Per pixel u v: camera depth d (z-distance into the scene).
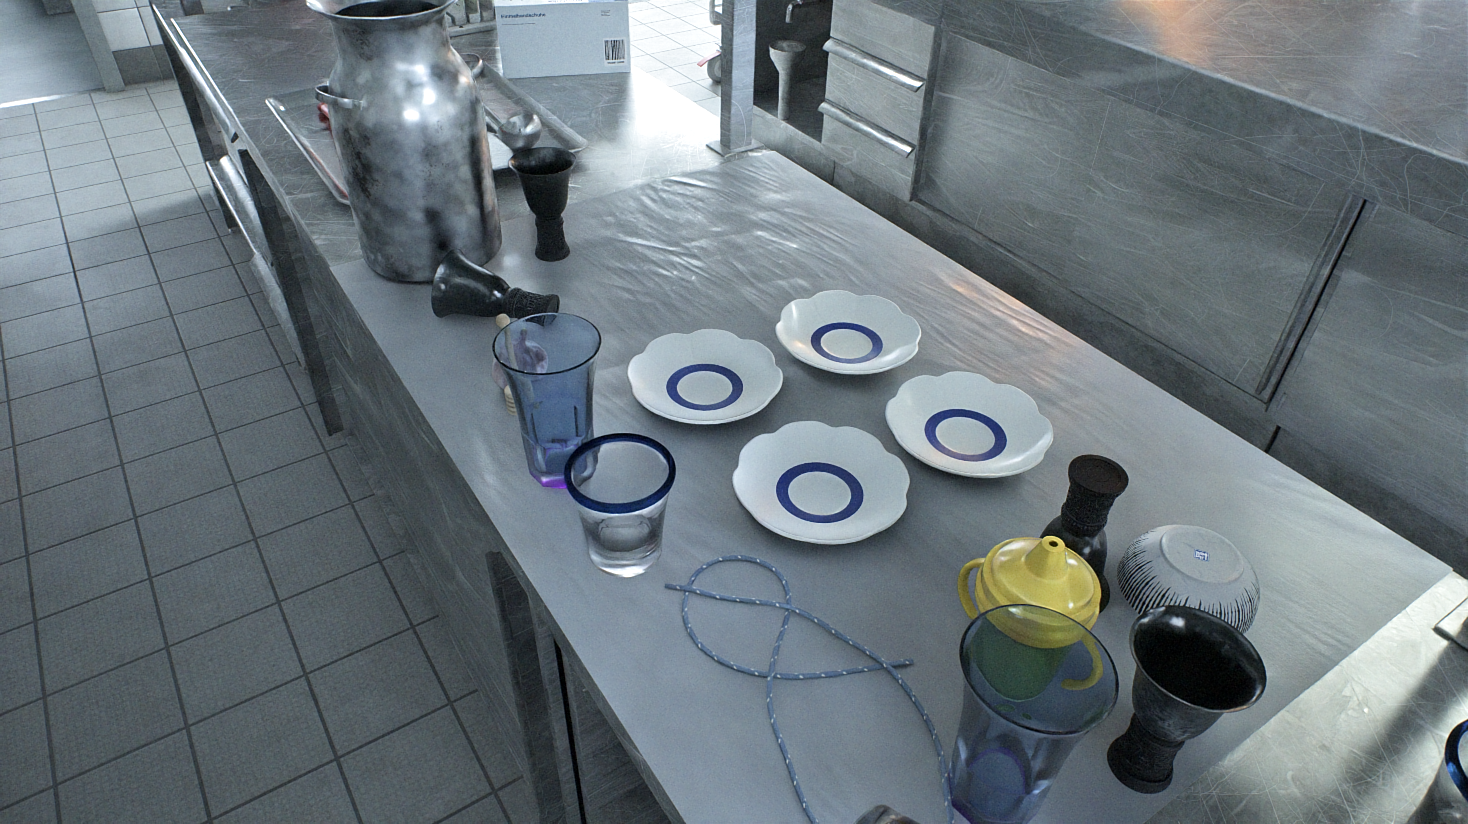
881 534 0.814
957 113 2.649
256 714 1.681
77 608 1.854
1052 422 0.937
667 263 1.161
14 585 1.895
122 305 2.684
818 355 1.000
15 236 2.974
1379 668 0.718
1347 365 1.952
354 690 1.723
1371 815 0.627
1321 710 0.688
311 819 1.534
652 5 4.987
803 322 1.042
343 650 1.790
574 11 1.592
